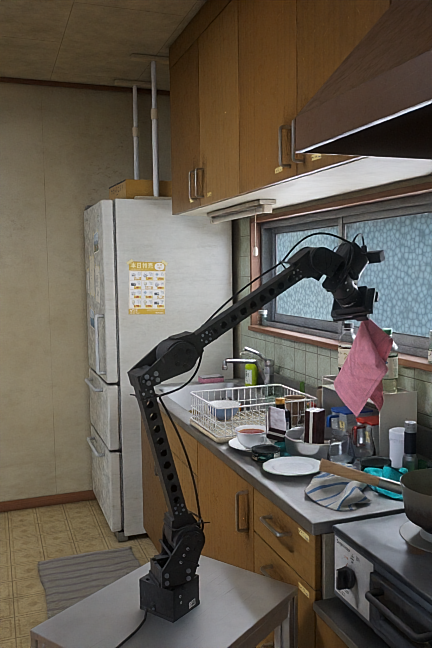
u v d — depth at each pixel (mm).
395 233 2074
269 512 1620
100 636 1235
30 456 3571
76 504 3639
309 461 1760
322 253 1392
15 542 3142
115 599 1372
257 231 3039
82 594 2616
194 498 2248
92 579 2742
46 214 3491
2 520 3421
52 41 2834
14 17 2560
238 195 2238
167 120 3676
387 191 1980
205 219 3123
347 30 1501
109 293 2993
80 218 3555
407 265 2022
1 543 3132
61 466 3635
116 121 3578
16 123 3400
